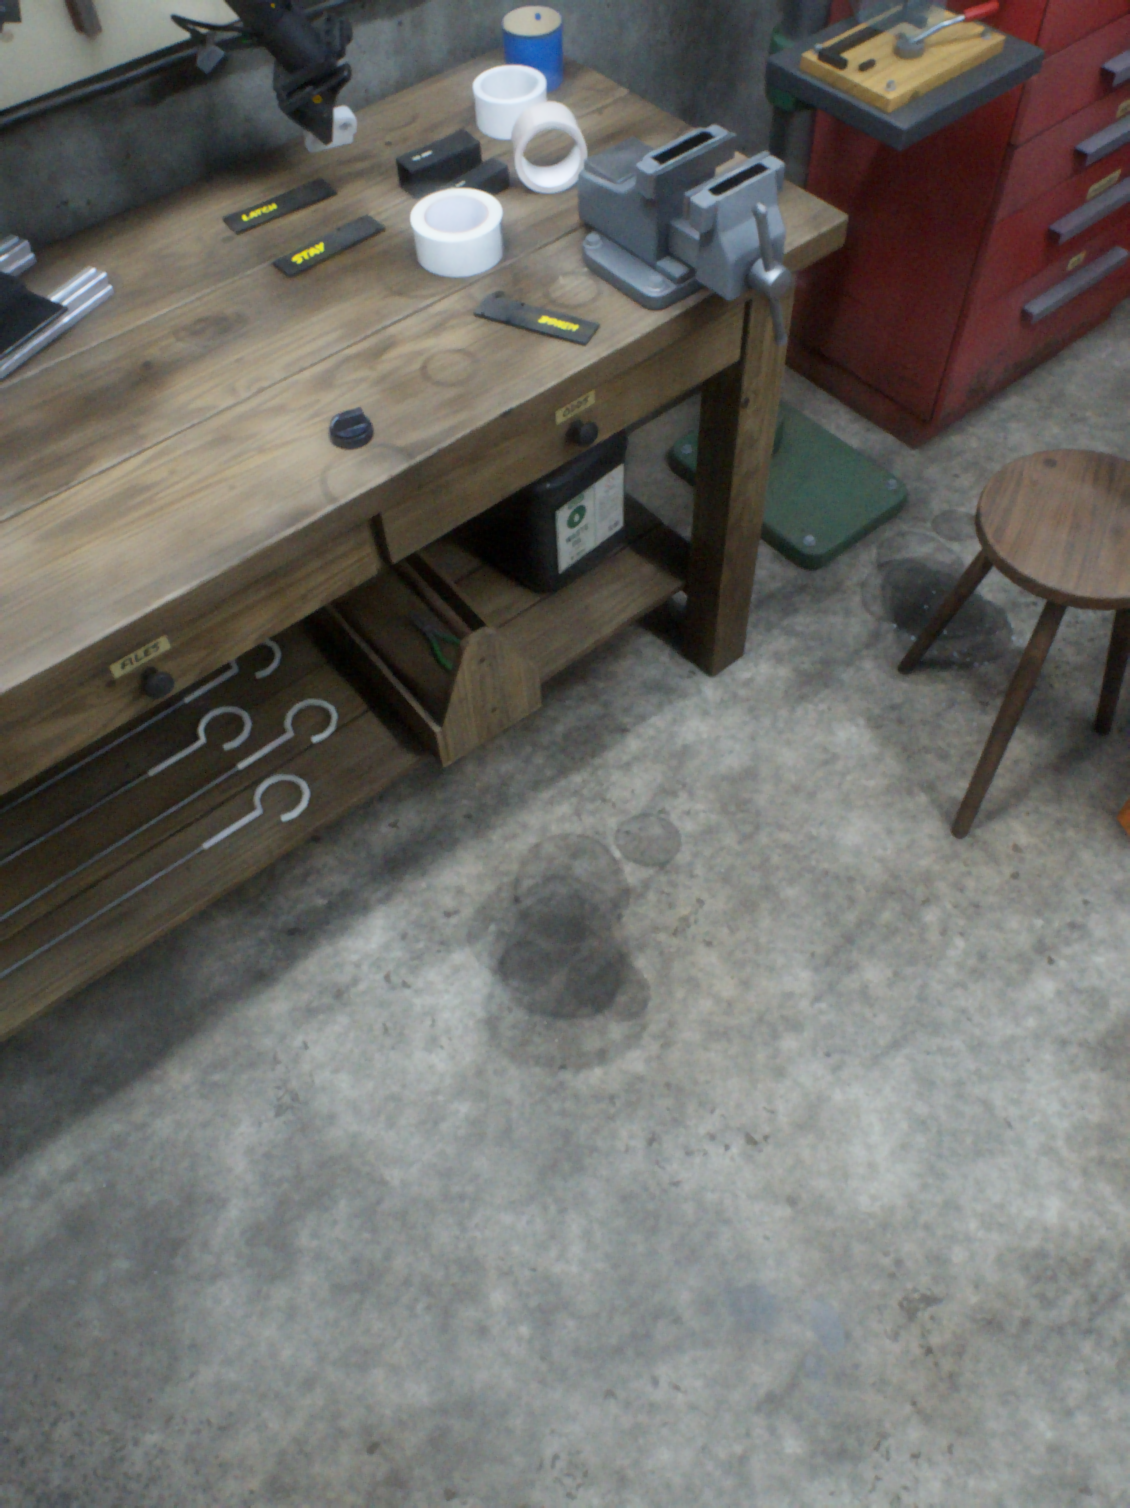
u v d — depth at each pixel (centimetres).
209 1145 179.3
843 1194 171.9
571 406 148.4
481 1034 187.4
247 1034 189.0
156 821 187.7
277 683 203.3
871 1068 182.1
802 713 220.2
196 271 152.0
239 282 150.4
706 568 205.0
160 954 197.4
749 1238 169.0
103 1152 179.4
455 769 216.0
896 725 217.8
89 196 156.7
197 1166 177.6
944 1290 164.3
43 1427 159.3
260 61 160.0
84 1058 187.8
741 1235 169.2
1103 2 190.7
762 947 194.0
